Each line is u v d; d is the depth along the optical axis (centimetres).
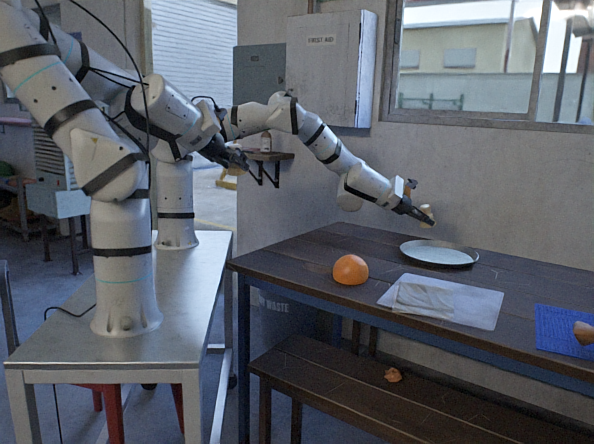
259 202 262.5
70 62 93.9
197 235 173.9
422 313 105.6
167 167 152.1
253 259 140.4
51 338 95.0
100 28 321.8
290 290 128.0
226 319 187.0
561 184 171.4
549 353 90.5
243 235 274.8
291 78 215.2
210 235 174.5
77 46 95.0
